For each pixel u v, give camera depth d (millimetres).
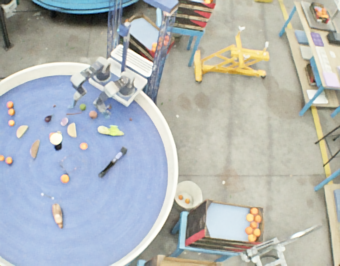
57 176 3157
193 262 2748
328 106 4778
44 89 3535
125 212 3113
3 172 3079
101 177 3182
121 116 3531
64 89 3570
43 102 3467
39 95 3495
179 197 4048
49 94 3518
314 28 4682
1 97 3416
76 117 3451
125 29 2869
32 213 2964
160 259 2578
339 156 4429
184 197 4099
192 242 2942
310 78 4848
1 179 3046
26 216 2941
